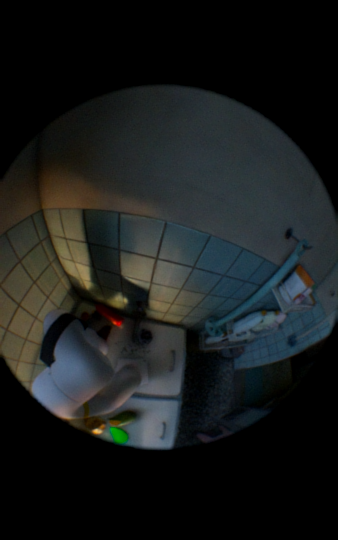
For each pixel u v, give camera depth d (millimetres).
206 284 346
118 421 124
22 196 103
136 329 385
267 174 107
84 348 104
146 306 479
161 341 515
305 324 285
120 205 210
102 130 87
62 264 376
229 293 369
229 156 112
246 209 175
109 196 195
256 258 250
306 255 186
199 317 537
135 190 186
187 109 56
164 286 376
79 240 285
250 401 374
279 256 227
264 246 221
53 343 83
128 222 234
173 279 346
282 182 100
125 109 56
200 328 664
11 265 124
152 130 98
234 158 112
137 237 259
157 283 369
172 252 278
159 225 233
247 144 80
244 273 294
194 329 686
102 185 177
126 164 148
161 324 587
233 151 102
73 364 76
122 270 346
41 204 189
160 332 552
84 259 335
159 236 252
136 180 172
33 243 205
